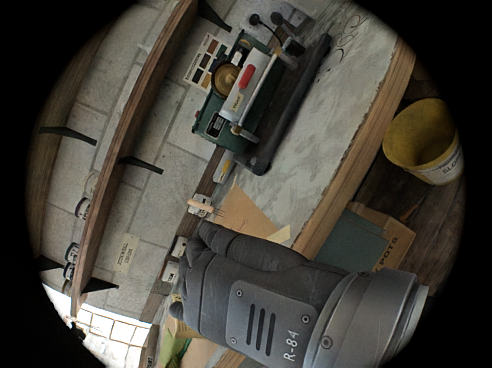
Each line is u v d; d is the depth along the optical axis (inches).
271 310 3.01
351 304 2.30
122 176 29.38
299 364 2.67
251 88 14.33
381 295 2.13
